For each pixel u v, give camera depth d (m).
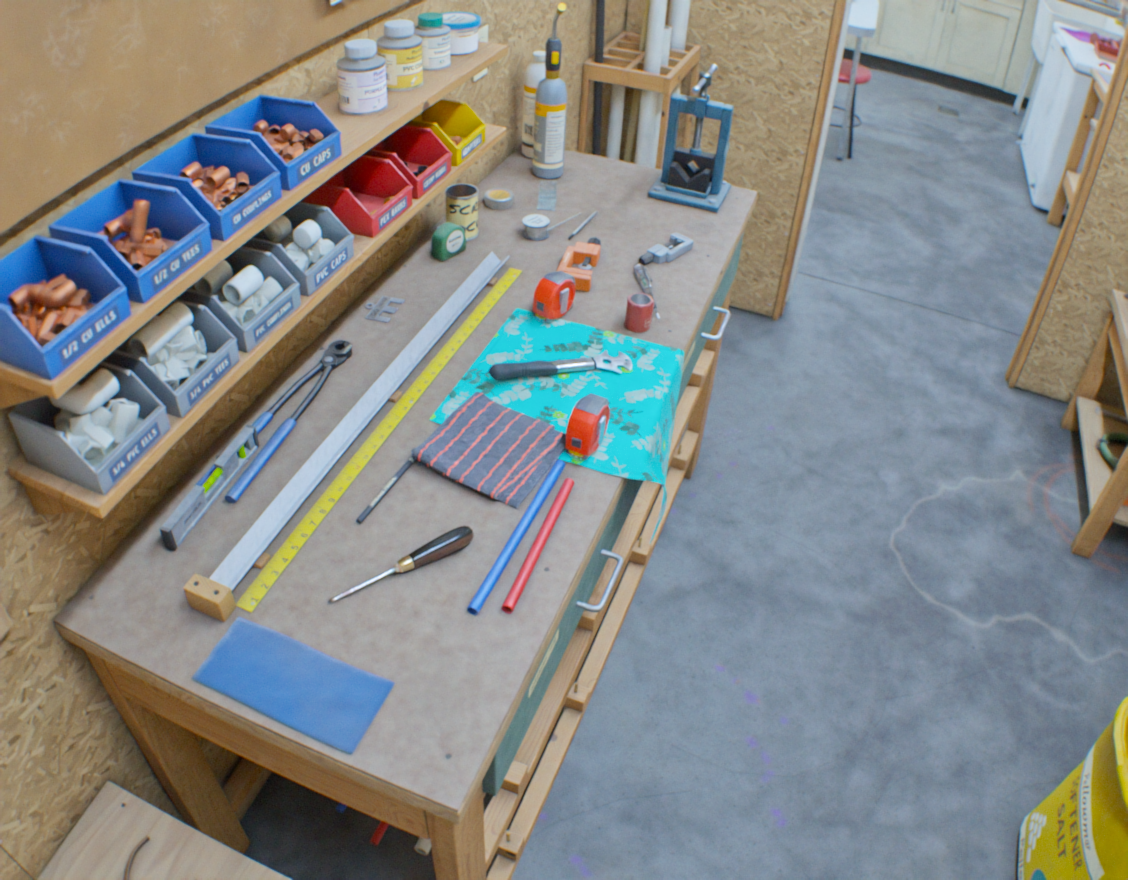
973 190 4.381
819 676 2.155
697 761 1.975
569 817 1.864
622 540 1.843
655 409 1.490
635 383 1.539
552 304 1.631
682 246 1.859
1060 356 2.934
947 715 2.070
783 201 3.007
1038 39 4.818
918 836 1.831
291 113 1.196
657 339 1.640
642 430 1.447
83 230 0.960
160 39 0.977
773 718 2.064
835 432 2.847
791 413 2.907
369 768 0.995
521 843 1.597
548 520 1.276
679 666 2.168
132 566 1.191
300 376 1.518
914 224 4.005
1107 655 2.201
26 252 0.884
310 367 1.538
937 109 5.310
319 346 1.584
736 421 2.864
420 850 1.570
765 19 2.631
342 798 1.127
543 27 2.172
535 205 2.012
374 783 1.000
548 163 2.084
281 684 1.068
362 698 1.060
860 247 3.787
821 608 2.315
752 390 2.987
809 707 2.088
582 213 1.993
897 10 5.485
